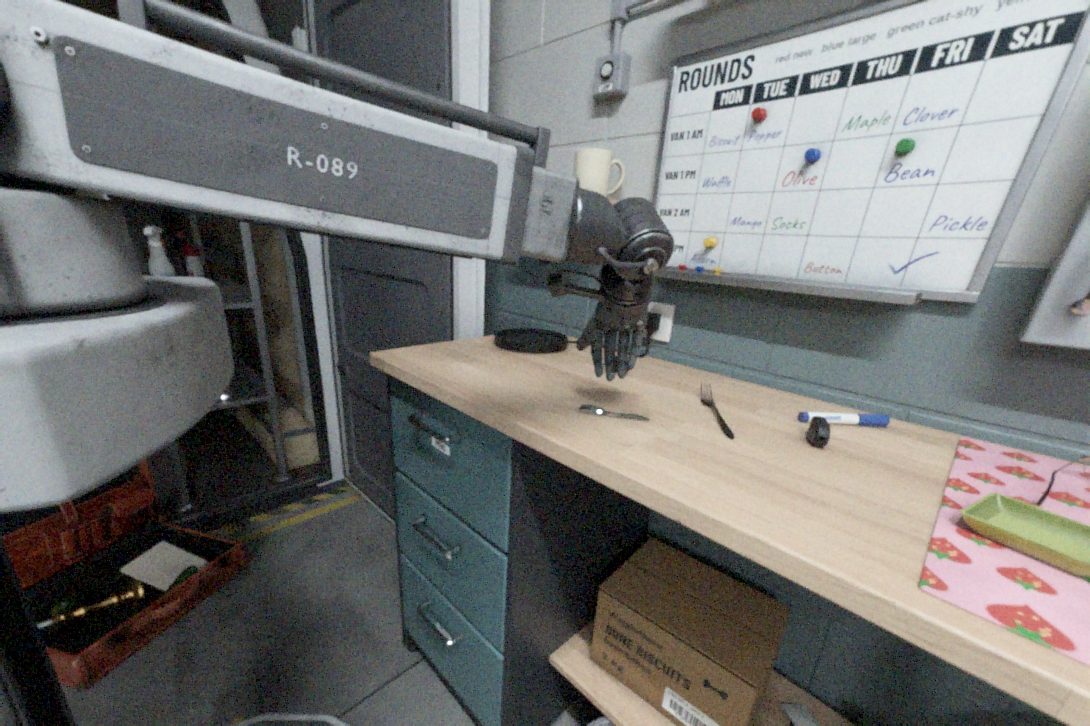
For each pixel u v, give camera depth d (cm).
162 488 193.6
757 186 80.4
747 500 47.0
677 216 92.1
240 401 183.4
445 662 105.2
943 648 33.2
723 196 84.9
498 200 36.7
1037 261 60.7
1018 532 43.4
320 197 31.5
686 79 85.6
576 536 89.0
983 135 60.8
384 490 173.2
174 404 31.8
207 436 241.4
